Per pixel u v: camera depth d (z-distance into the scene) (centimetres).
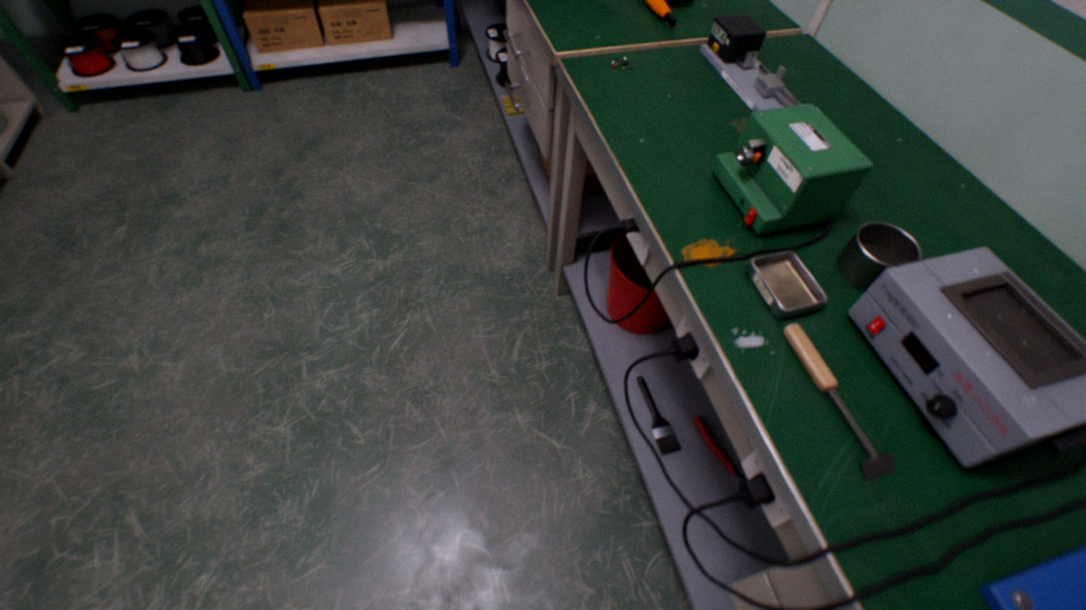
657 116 91.0
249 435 129.8
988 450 50.1
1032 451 55.7
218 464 125.1
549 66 112.6
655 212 76.2
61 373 138.1
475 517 120.1
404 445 129.9
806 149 68.3
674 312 79.4
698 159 84.1
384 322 152.0
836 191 69.4
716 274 69.4
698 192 79.2
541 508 121.9
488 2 247.8
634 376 127.5
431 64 239.2
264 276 160.6
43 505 117.9
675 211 76.5
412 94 223.7
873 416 57.5
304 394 137.2
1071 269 72.4
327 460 126.8
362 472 125.4
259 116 210.7
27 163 188.6
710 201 78.1
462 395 138.8
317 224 174.9
